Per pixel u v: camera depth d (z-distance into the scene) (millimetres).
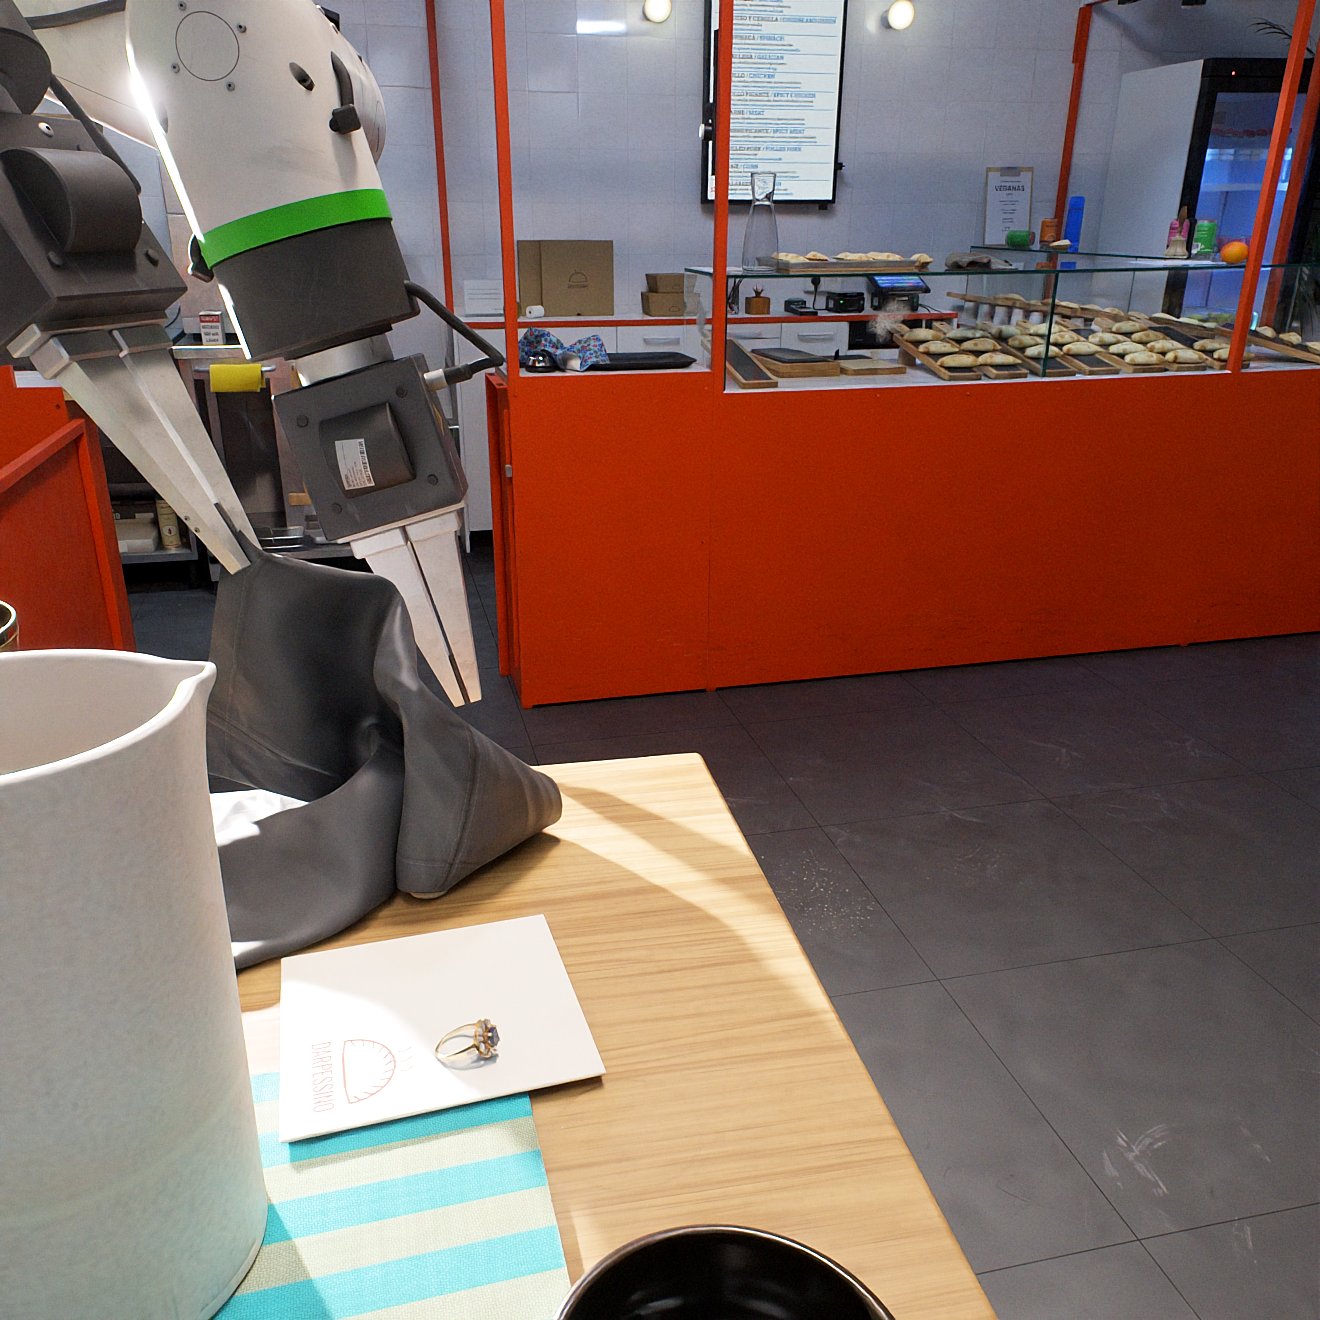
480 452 4774
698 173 4871
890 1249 384
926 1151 1815
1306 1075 1986
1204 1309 1570
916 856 2628
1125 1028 2089
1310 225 5561
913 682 3589
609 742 3177
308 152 595
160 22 570
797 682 3585
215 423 4698
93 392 506
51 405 2799
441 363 4888
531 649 3321
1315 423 3698
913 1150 1816
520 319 4710
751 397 3214
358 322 619
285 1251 378
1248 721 3331
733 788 2929
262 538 4360
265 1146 420
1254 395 3607
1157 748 3162
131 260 524
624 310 4995
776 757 3095
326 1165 411
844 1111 441
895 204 5122
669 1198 402
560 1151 421
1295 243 5016
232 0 570
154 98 591
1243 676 3648
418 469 659
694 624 3419
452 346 4636
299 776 610
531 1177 406
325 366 642
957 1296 368
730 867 601
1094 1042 2053
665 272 4981
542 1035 471
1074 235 5036
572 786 684
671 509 3273
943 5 4878
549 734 3224
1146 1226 1691
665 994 504
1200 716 3361
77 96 711
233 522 542
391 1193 400
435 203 4666
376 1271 371
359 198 615
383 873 554
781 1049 472
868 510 3425
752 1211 397
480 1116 433
